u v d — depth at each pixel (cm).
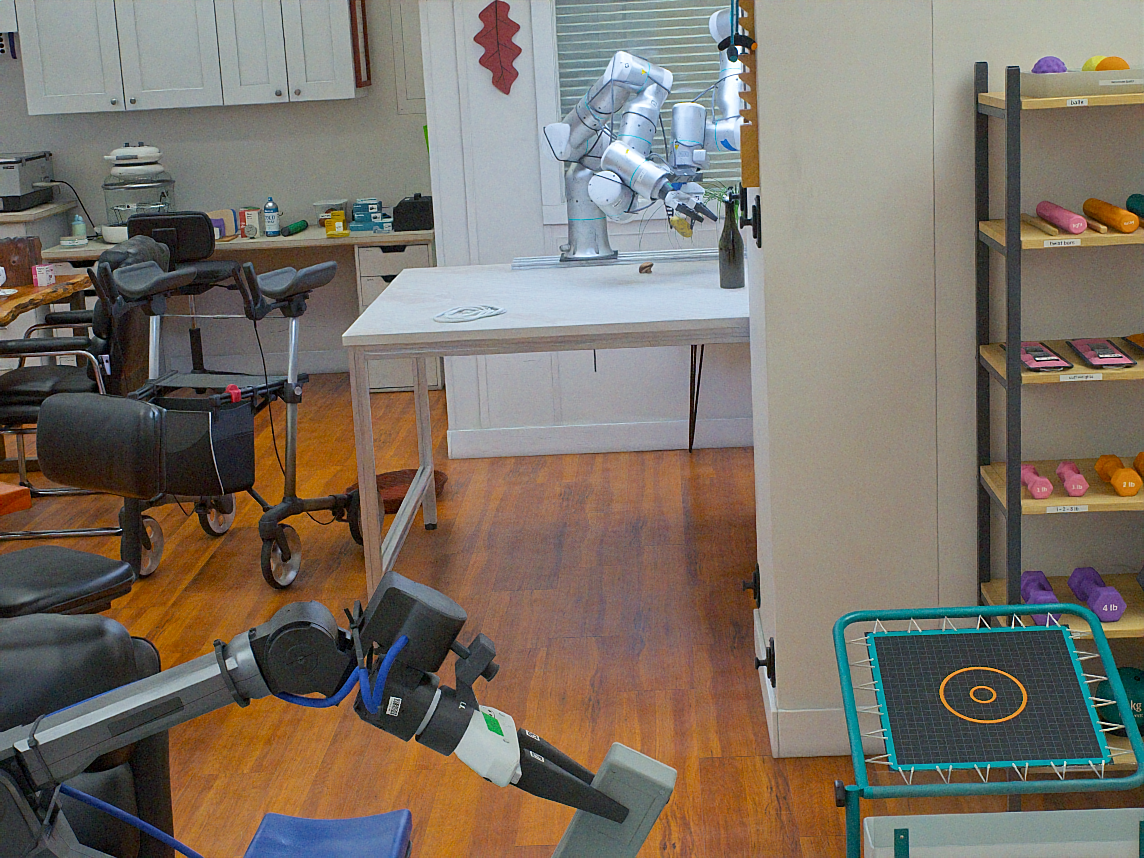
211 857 376.0
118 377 622.5
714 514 613.3
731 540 582.0
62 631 215.1
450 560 576.9
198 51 839.7
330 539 608.4
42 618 217.7
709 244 691.7
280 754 428.1
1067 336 388.5
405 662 147.6
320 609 150.5
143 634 520.8
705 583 539.4
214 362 909.5
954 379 391.5
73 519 652.5
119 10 836.3
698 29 1002.2
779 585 403.0
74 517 655.2
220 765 423.5
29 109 847.7
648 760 153.0
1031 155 380.6
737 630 496.8
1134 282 385.5
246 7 834.6
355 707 149.4
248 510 651.7
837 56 377.7
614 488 654.5
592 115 555.7
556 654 485.7
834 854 362.2
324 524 578.4
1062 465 372.3
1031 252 384.9
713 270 556.3
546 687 462.0
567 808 390.2
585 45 707.7
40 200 867.1
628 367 703.2
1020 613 356.6
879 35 376.4
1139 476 375.4
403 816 201.7
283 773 417.0
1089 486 369.9
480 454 711.5
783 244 386.6
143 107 845.5
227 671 146.3
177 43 839.3
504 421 709.7
